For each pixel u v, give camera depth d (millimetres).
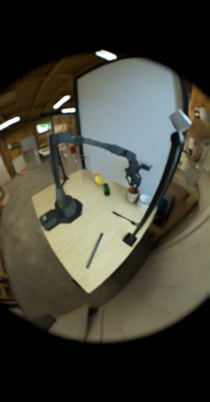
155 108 216
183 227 487
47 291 497
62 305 386
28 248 902
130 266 802
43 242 1020
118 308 275
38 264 760
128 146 473
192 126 276
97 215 507
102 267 301
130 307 219
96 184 728
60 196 397
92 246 376
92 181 763
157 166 413
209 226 181
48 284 581
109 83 213
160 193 160
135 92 202
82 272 283
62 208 446
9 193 2001
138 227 275
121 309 242
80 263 314
